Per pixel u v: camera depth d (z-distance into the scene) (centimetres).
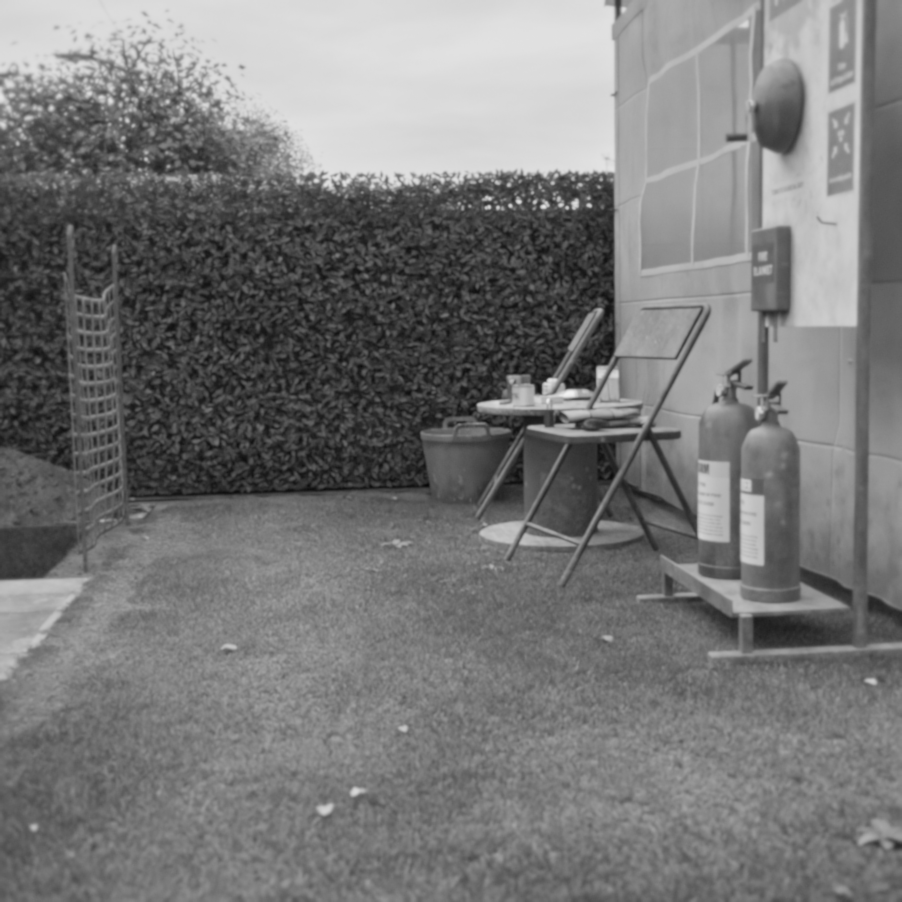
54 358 564.2
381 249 567.4
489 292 571.2
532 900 165.5
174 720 243.0
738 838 182.5
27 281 559.6
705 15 425.1
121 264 556.5
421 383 585.0
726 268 409.8
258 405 569.7
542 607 332.3
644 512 498.0
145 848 186.5
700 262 437.8
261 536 455.5
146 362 559.8
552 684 265.9
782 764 215.6
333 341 578.3
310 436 581.3
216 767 218.7
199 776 213.6
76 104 1048.9
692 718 241.7
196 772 217.5
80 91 1089.6
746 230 386.8
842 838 184.8
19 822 194.9
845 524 326.1
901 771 210.8
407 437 580.2
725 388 315.5
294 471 575.8
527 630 309.1
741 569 294.5
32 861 181.5
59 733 238.7
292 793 205.2
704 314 365.9
